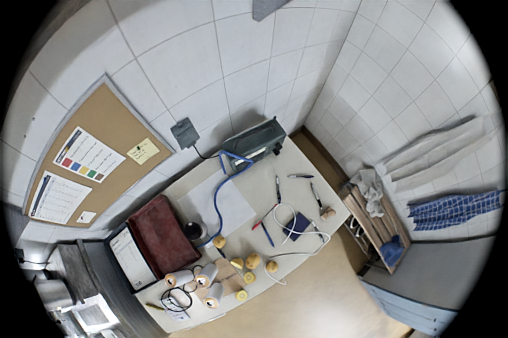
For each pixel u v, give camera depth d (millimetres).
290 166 716
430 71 301
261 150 606
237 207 652
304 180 695
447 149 358
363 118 888
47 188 169
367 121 870
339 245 1248
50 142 140
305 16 373
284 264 572
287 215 644
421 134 528
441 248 429
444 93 283
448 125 330
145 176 538
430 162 489
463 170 286
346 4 361
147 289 491
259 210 650
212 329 926
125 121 310
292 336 895
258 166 714
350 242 1252
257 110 765
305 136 1618
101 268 451
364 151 1042
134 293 444
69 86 132
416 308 289
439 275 286
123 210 614
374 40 475
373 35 458
